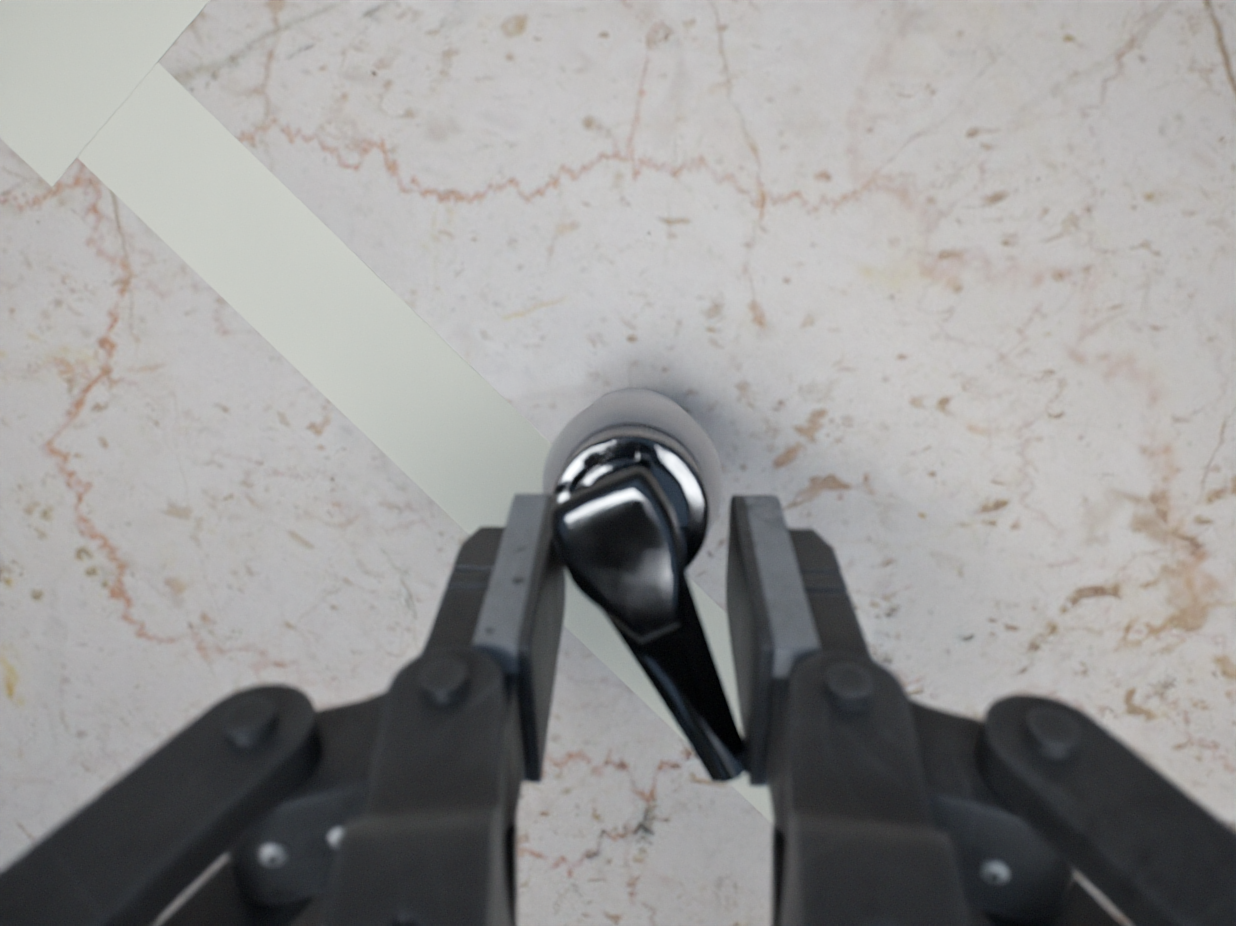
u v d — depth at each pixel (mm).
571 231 227
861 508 231
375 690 240
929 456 230
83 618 241
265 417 234
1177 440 227
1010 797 77
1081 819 71
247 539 237
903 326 227
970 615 233
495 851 66
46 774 245
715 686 106
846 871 62
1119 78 219
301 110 226
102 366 234
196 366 233
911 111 221
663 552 101
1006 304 225
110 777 245
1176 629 232
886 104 221
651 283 227
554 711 239
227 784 75
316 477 235
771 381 229
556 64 223
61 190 230
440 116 225
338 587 238
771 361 228
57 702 243
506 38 223
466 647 99
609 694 238
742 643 110
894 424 229
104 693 243
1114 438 228
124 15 225
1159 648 233
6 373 235
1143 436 227
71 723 244
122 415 235
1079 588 232
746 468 231
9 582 240
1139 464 228
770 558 108
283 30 224
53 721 244
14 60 227
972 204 223
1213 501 228
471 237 228
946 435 229
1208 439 227
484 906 59
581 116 224
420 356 231
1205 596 231
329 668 240
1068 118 220
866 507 231
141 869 68
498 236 227
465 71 224
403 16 223
